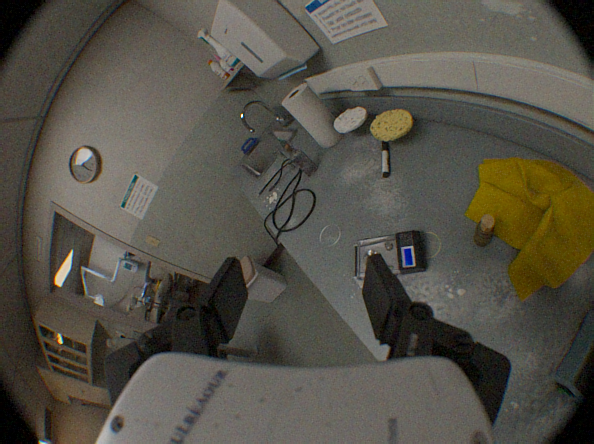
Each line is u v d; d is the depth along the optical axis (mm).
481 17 95
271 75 623
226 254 1666
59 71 313
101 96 645
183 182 1222
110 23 392
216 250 1598
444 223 315
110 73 604
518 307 156
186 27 634
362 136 589
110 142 823
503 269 201
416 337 50
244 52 506
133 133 891
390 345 68
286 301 1636
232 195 1455
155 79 800
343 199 526
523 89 126
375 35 303
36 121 346
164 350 58
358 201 488
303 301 1522
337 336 1193
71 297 998
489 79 177
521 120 179
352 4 243
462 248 272
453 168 338
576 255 84
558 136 111
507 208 221
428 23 187
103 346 1309
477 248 251
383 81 413
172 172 1151
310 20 359
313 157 719
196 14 492
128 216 1095
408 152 441
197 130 1110
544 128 135
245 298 112
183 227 1364
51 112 439
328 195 572
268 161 1312
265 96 1134
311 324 1370
